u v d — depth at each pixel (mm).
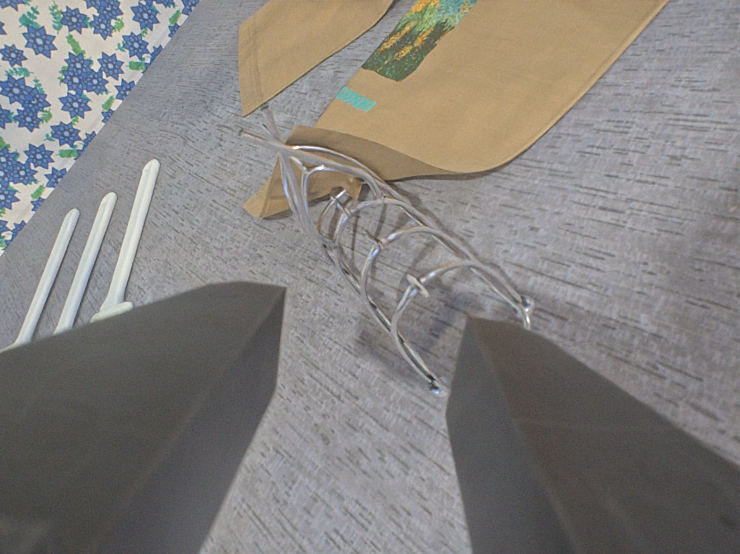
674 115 212
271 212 296
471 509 75
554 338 196
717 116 202
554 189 227
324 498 218
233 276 329
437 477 196
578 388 74
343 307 263
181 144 467
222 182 393
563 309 199
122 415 51
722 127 199
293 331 275
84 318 412
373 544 197
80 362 60
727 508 52
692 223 188
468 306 223
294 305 284
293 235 314
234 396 69
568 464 55
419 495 196
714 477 57
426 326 230
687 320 174
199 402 55
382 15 371
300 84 397
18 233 596
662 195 199
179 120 495
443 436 202
